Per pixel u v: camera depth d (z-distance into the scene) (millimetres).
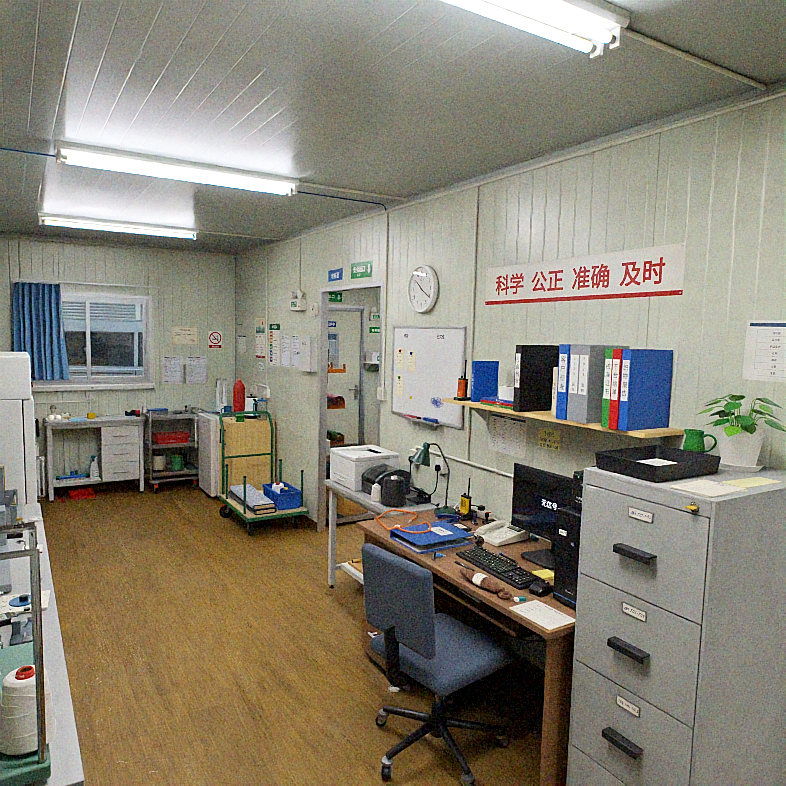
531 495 2895
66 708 1568
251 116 2609
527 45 1910
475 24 1789
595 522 2047
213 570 4571
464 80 2185
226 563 4713
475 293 3547
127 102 2480
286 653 3423
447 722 2638
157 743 2658
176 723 2795
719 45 1880
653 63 2014
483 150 3010
